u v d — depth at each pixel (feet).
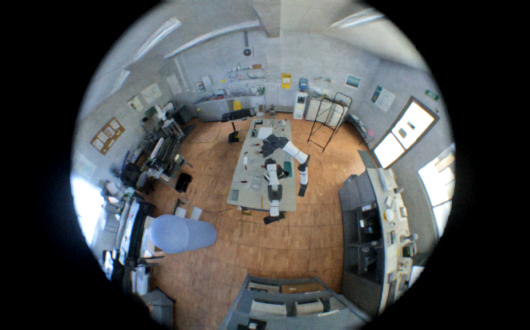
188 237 2.545
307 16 1.764
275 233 4.604
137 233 2.185
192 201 5.716
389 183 2.593
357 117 8.678
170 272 2.720
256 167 3.942
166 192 6.054
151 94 6.516
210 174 6.906
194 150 8.538
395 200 2.083
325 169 6.632
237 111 7.397
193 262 3.464
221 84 8.771
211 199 5.819
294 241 4.268
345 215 4.384
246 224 4.948
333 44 3.989
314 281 2.601
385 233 1.589
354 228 3.834
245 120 10.736
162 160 4.351
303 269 3.308
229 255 3.935
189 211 5.307
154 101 7.290
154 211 5.040
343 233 4.028
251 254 3.994
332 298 1.736
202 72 7.402
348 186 4.396
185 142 9.463
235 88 9.200
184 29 1.683
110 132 3.008
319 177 6.312
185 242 2.355
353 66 4.886
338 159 7.068
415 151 2.381
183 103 10.559
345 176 6.154
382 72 3.446
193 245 2.735
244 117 6.705
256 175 3.739
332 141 8.288
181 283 2.458
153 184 6.478
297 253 3.872
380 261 1.198
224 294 2.518
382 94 4.450
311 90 8.327
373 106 5.989
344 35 2.506
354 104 8.030
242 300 1.687
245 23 2.541
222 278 3.113
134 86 4.026
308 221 4.806
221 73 7.724
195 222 3.576
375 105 5.695
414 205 2.056
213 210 5.410
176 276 2.666
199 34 2.871
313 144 8.109
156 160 3.870
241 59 6.567
